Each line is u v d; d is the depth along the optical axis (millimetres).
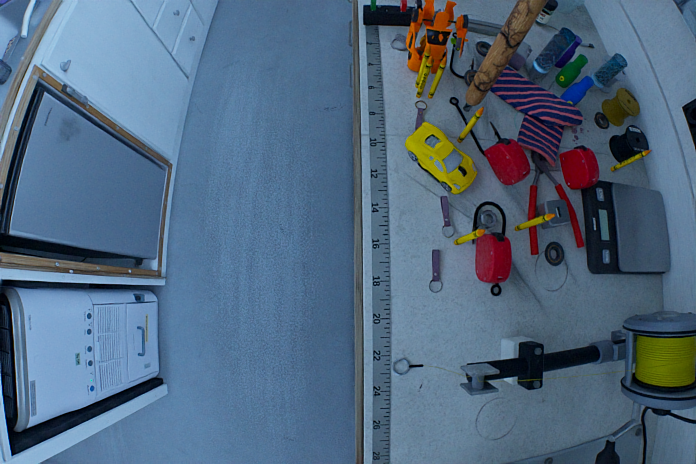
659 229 368
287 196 1339
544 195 407
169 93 1204
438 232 399
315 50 1467
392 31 453
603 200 382
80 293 788
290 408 1197
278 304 1267
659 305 378
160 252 1237
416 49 403
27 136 523
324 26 1497
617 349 301
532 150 413
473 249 395
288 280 1282
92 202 803
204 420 1181
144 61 978
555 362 311
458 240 378
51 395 584
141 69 970
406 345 376
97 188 823
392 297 386
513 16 235
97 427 729
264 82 1436
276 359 1230
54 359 618
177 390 1202
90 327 789
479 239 375
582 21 472
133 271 1038
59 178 654
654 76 357
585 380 363
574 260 392
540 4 205
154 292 1273
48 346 604
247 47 1479
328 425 1185
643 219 371
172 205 1337
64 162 667
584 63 370
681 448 280
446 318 381
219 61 1467
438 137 383
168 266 1292
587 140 423
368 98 428
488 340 376
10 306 513
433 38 351
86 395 719
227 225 1320
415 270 391
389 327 379
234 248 1304
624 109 386
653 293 381
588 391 360
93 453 1127
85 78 692
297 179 1351
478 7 467
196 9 1305
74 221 725
